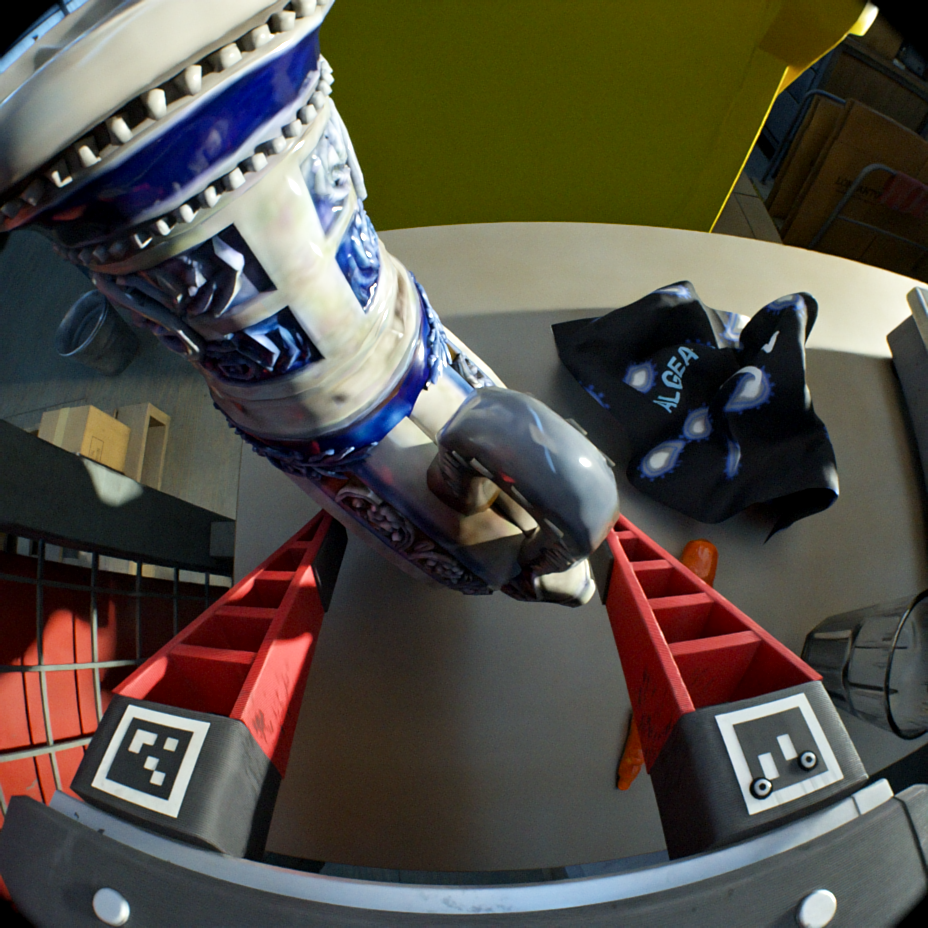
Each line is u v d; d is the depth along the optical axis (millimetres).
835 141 871
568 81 453
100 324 1207
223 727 61
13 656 173
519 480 51
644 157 521
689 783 54
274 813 257
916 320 251
